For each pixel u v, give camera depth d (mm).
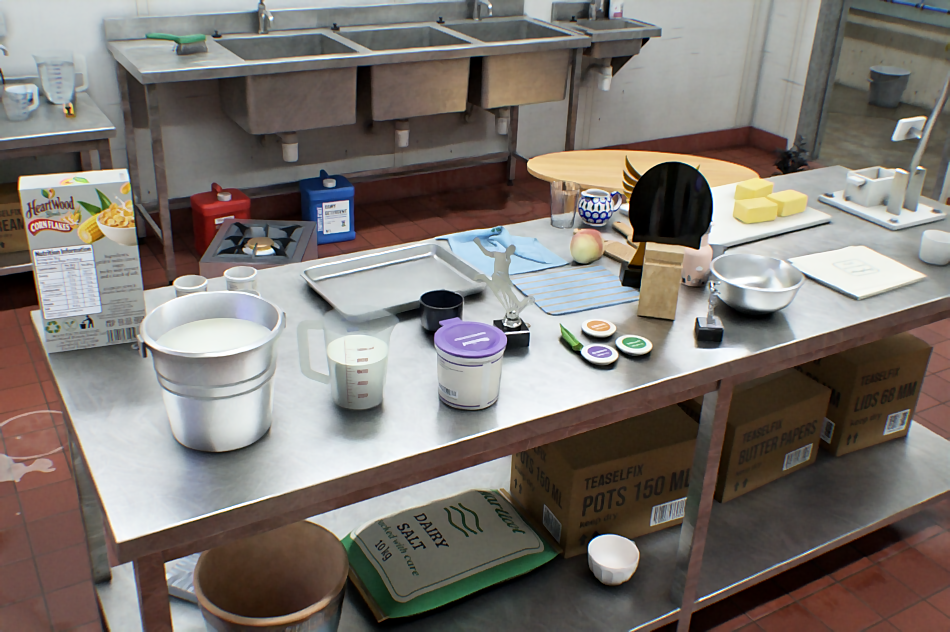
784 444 2635
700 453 2055
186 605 2170
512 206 5118
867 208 2676
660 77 5746
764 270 2167
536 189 5375
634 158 4512
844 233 2543
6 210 3759
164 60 3796
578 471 2250
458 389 1678
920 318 2258
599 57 5064
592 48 5038
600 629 2157
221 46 4075
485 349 1659
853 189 2710
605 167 4373
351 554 2265
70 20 4006
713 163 4494
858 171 2724
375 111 4253
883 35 7581
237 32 4336
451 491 2581
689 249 2175
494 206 5107
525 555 2258
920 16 7259
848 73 7928
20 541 2634
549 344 1928
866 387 2723
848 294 2191
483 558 2218
